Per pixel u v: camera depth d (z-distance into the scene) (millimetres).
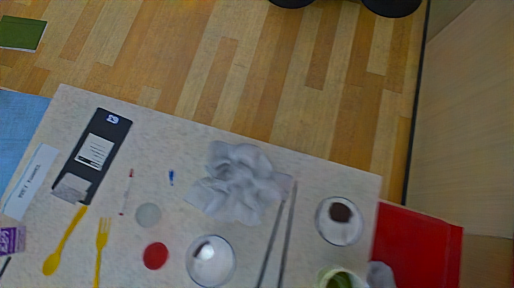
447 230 822
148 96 1378
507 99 826
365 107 1370
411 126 1336
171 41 1463
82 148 593
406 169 1275
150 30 1480
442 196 984
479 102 933
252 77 1410
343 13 1516
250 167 556
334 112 1362
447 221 875
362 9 1524
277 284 528
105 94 1380
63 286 525
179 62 1430
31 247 543
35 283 526
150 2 1528
